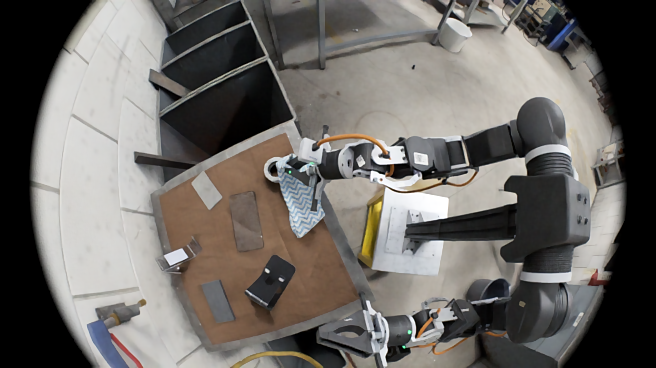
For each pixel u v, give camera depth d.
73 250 0.170
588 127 1.676
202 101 0.739
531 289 0.181
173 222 0.493
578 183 0.152
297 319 0.443
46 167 0.134
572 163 1.488
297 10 1.876
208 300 0.440
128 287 0.288
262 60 0.703
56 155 0.164
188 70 0.846
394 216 0.895
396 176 0.410
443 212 0.907
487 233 0.355
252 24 0.765
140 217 0.435
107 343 0.122
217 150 1.120
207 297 0.442
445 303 1.225
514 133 0.275
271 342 0.760
